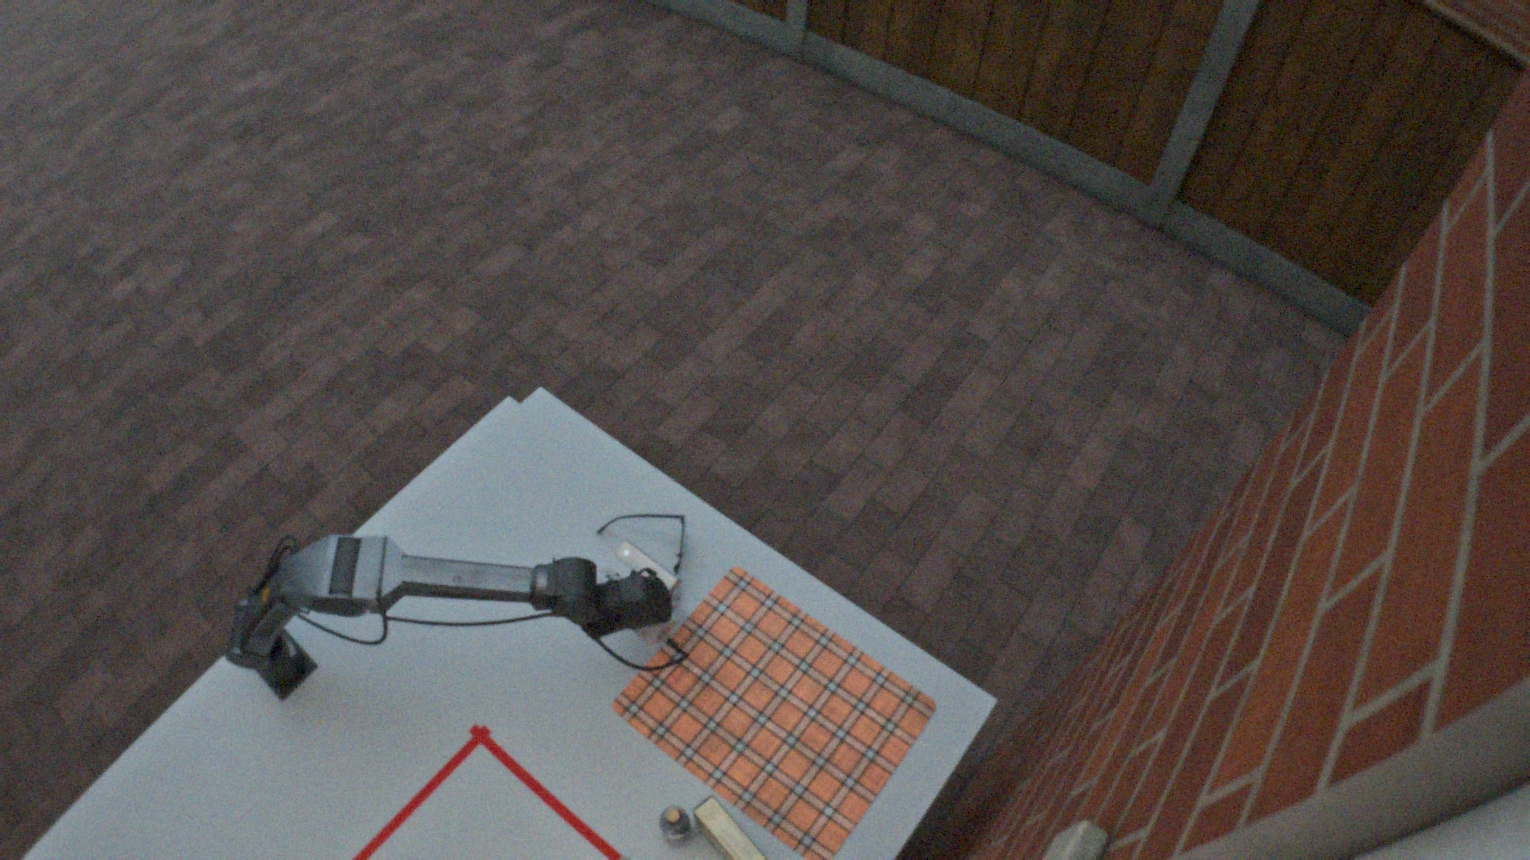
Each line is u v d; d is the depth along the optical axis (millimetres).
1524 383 324
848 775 1155
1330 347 2767
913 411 2522
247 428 2392
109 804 1041
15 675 1864
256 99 3430
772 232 2955
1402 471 441
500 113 3343
